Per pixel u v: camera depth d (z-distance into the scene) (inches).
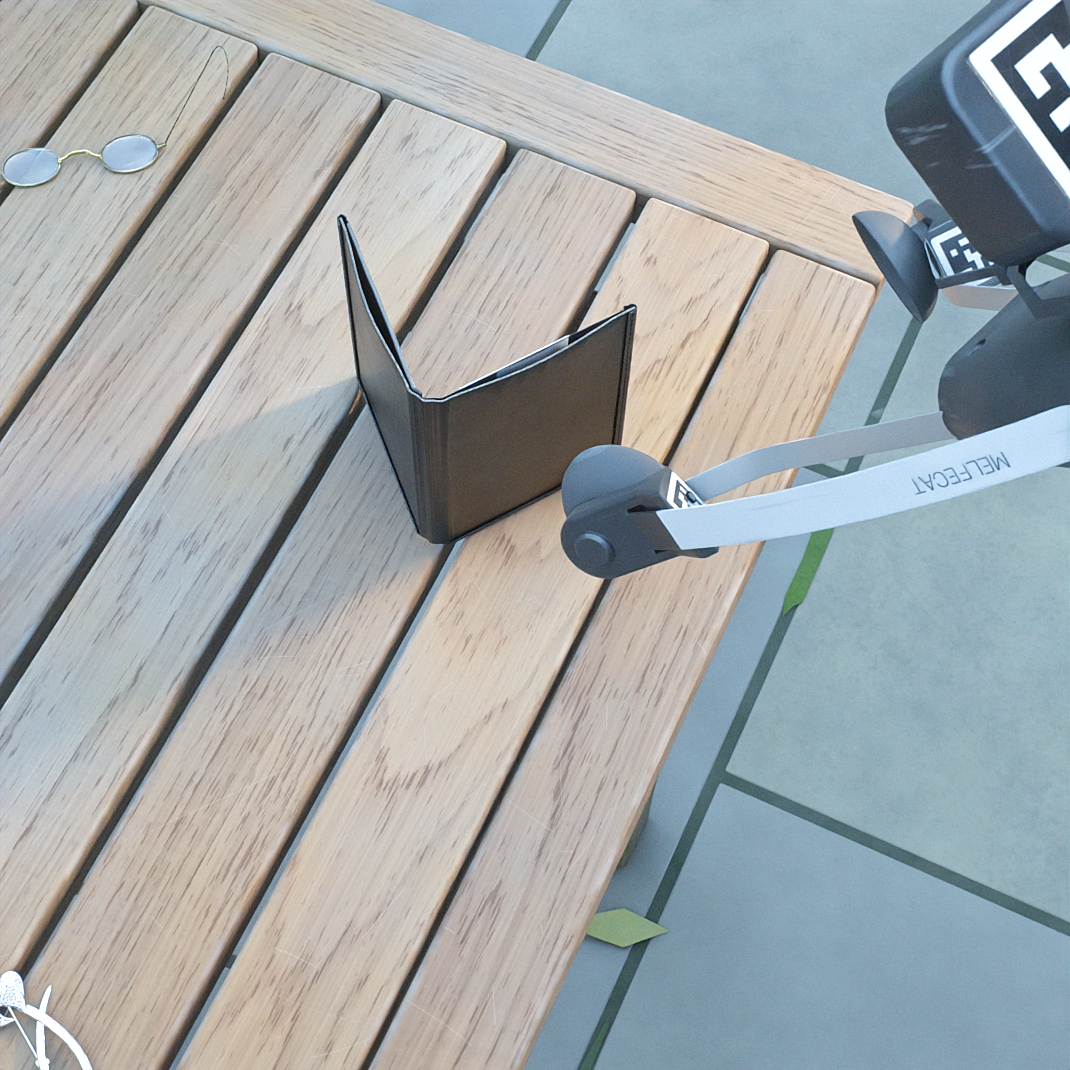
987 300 20.37
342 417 32.34
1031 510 64.74
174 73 35.64
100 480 31.64
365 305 27.88
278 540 31.65
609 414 30.40
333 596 30.74
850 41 74.21
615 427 30.92
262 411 32.29
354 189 34.48
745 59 73.69
